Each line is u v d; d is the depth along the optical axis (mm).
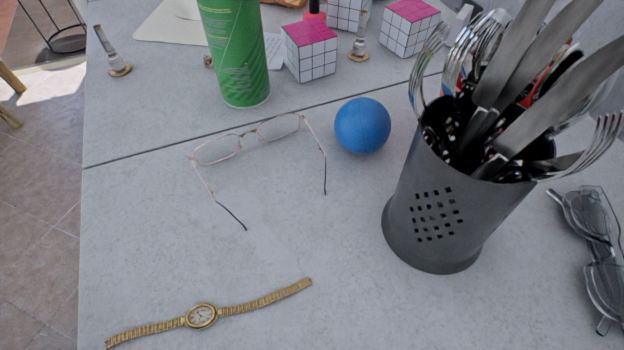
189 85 468
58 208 1571
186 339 271
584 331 271
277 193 357
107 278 302
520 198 217
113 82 474
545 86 203
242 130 414
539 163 209
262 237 325
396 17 474
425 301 287
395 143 398
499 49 197
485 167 216
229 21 343
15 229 1506
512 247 316
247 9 343
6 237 1482
